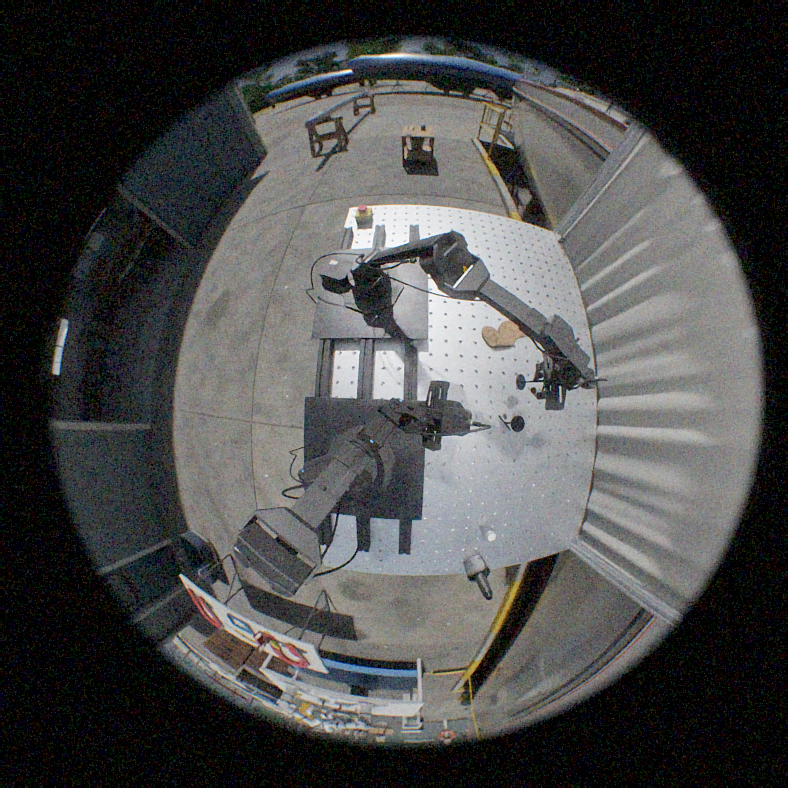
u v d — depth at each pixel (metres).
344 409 0.610
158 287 1.718
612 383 0.569
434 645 1.215
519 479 0.627
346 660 1.158
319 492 0.236
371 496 0.585
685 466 0.196
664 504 0.236
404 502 0.582
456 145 1.878
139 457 1.196
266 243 1.661
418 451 0.596
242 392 1.505
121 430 0.935
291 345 1.535
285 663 0.924
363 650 1.203
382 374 0.665
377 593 1.327
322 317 0.638
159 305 1.667
